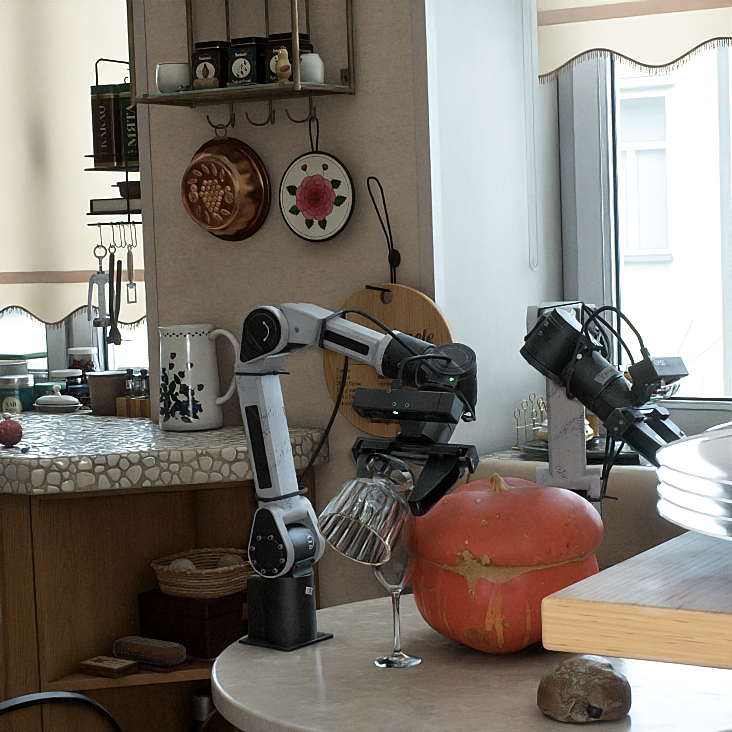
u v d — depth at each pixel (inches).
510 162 127.31
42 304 157.12
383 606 95.09
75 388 149.46
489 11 124.87
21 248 157.89
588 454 118.15
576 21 126.32
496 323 126.51
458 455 76.84
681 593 24.36
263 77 122.94
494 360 126.44
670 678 78.14
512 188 127.59
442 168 121.16
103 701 124.35
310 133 123.78
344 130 123.69
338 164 122.63
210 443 120.13
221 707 78.81
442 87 120.92
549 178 131.21
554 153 131.63
